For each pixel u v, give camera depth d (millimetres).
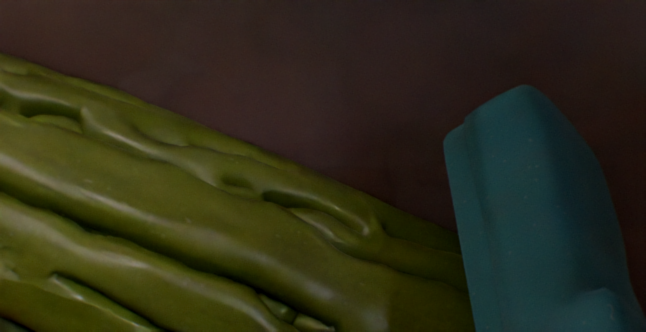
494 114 156
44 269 150
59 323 151
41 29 173
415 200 182
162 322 152
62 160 152
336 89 175
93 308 151
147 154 158
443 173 180
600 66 172
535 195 145
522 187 147
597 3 169
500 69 173
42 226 150
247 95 176
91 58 175
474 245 146
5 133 152
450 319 156
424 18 170
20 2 172
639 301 187
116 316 151
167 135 162
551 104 161
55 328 152
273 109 177
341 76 174
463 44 172
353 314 154
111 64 175
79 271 150
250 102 177
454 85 174
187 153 160
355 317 154
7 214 149
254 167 161
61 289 150
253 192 160
